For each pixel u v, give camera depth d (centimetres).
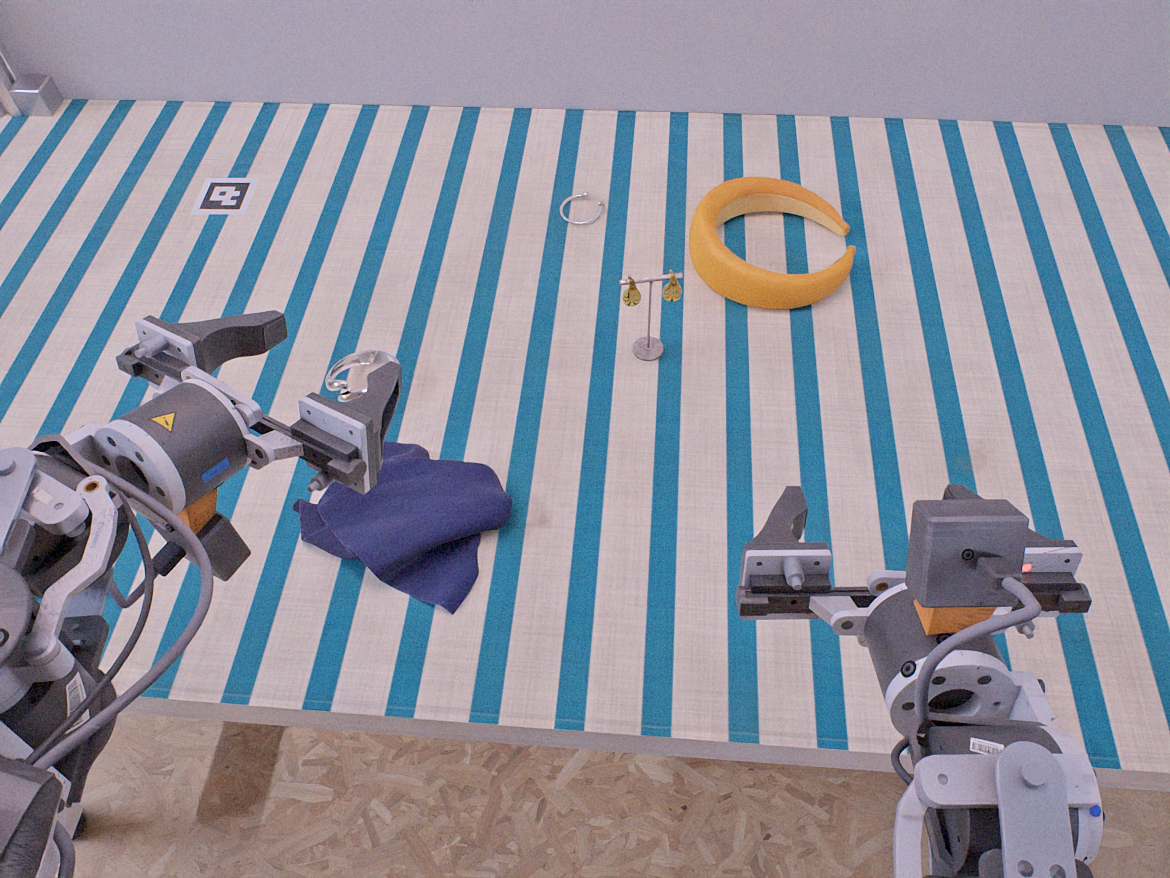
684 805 130.3
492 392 84.5
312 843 128.8
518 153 105.1
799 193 95.0
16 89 109.7
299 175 104.0
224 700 67.9
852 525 75.1
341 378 86.0
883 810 129.1
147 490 46.6
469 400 84.0
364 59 106.6
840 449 79.6
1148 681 66.7
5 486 38.4
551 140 106.3
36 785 32.1
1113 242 93.7
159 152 107.3
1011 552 37.9
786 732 65.3
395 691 68.0
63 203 102.4
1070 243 93.8
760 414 82.1
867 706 66.3
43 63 110.5
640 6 98.6
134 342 89.5
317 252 96.3
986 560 37.6
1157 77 99.9
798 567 45.0
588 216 98.3
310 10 102.1
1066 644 68.5
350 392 82.2
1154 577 71.5
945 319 88.1
